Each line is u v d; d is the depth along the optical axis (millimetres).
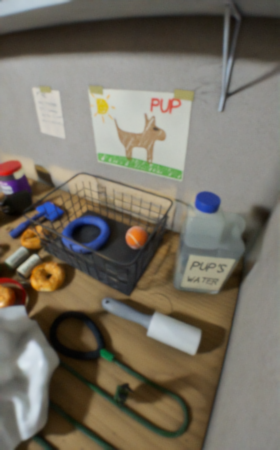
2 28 422
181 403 325
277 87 333
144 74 433
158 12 313
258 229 516
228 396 285
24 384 316
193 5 253
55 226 679
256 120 381
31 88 608
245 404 224
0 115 764
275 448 141
